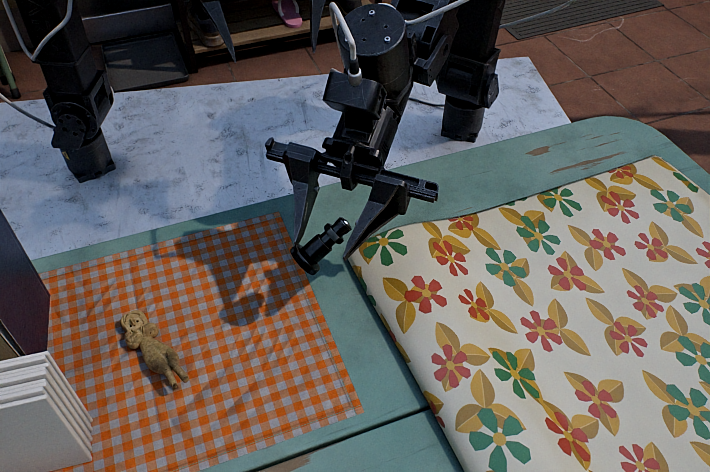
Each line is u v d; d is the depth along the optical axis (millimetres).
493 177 790
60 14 711
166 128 971
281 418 567
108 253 701
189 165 913
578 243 708
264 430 559
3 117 987
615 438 552
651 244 708
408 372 600
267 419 566
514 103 1020
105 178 893
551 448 527
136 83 2205
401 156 929
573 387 585
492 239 711
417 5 649
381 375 598
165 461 540
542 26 2489
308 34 2446
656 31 2476
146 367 602
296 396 582
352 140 583
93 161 872
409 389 588
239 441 552
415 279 643
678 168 803
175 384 566
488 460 521
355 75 507
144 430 559
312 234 722
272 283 672
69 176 895
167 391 585
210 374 597
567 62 2321
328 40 2416
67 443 508
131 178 893
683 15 2564
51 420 478
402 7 648
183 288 666
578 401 575
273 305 652
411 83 638
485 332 610
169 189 878
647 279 674
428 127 976
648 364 603
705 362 605
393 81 586
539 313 643
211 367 602
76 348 616
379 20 564
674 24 2514
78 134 817
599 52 2369
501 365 583
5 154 927
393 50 552
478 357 581
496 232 720
